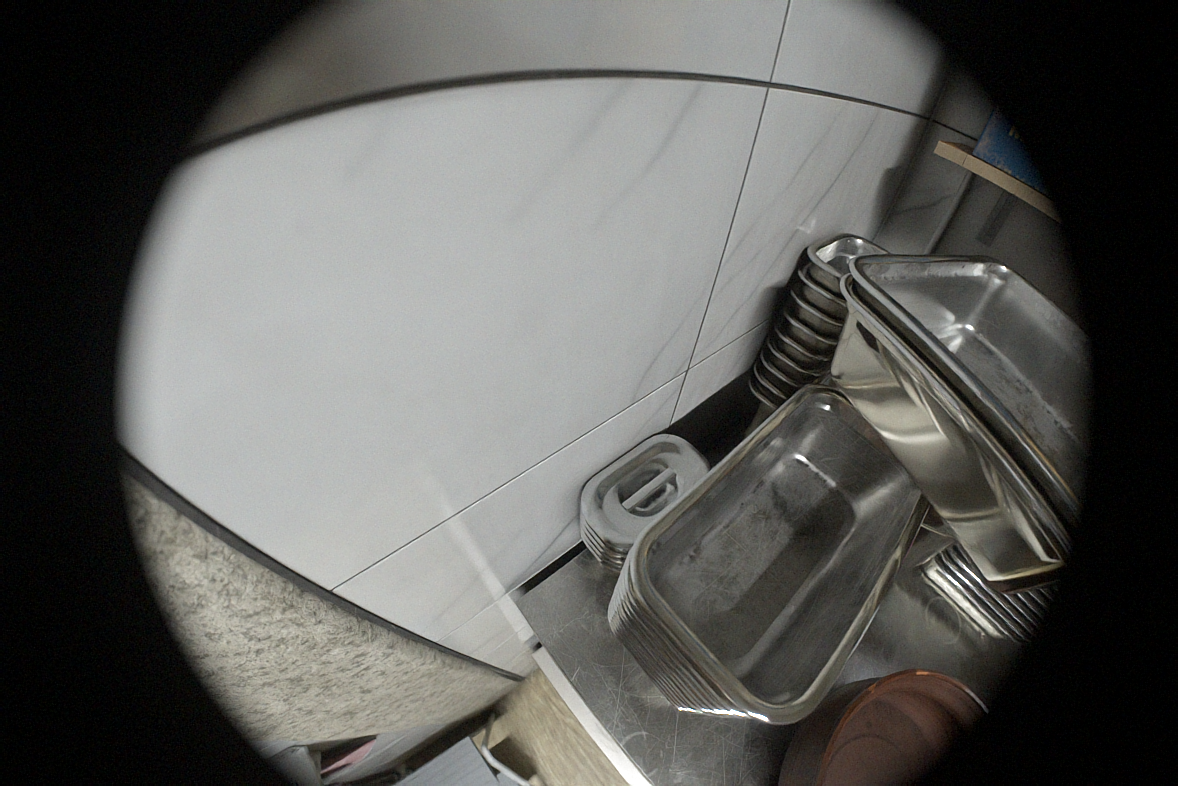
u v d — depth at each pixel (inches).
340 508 8.87
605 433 16.53
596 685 17.90
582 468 17.26
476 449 11.24
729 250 13.65
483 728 46.06
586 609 20.47
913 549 16.72
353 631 11.95
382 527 10.46
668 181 9.39
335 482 8.28
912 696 16.13
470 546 14.89
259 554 7.62
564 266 9.04
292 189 4.45
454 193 6.19
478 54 4.87
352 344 6.64
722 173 10.54
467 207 6.53
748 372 25.53
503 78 5.43
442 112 5.16
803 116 11.17
